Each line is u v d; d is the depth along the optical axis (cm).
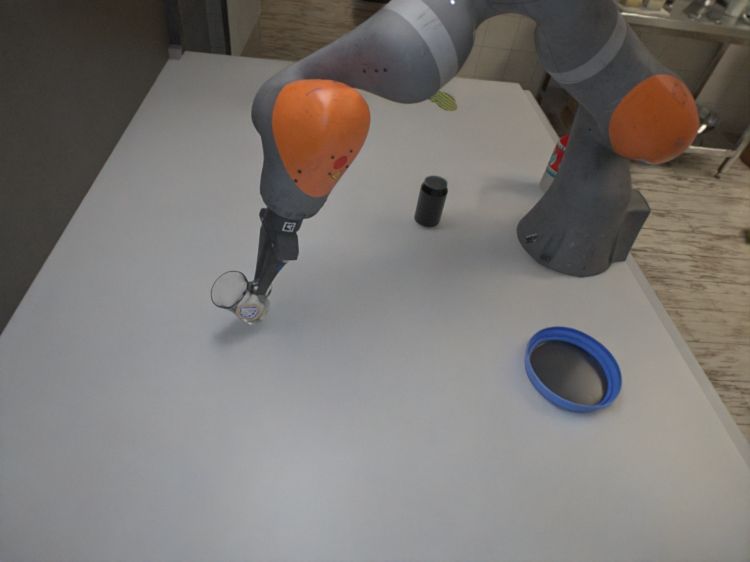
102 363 82.3
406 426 80.9
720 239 262.0
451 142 149.9
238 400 80.5
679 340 102.8
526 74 327.4
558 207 108.3
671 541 72.9
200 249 104.2
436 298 102.4
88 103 111.4
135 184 117.0
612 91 82.4
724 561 71.8
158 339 87.0
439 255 112.1
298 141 61.1
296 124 60.2
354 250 109.8
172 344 86.6
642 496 77.3
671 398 91.5
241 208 115.4
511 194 133.6
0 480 67.7
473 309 101.5
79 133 107.9
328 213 118.1
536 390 89.1
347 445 77.3
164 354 85.0
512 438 81.7
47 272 94.7
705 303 224.0
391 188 128.7
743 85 335.9
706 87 336.4
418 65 63.4
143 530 65.5
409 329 95.6
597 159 102.4
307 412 80.5
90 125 112.8
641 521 74.5
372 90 70.4
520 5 68.7
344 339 92.0
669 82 82.6
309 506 70.2
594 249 109.2
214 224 110.3
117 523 65.7
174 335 88.0
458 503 73.0
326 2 460.5
